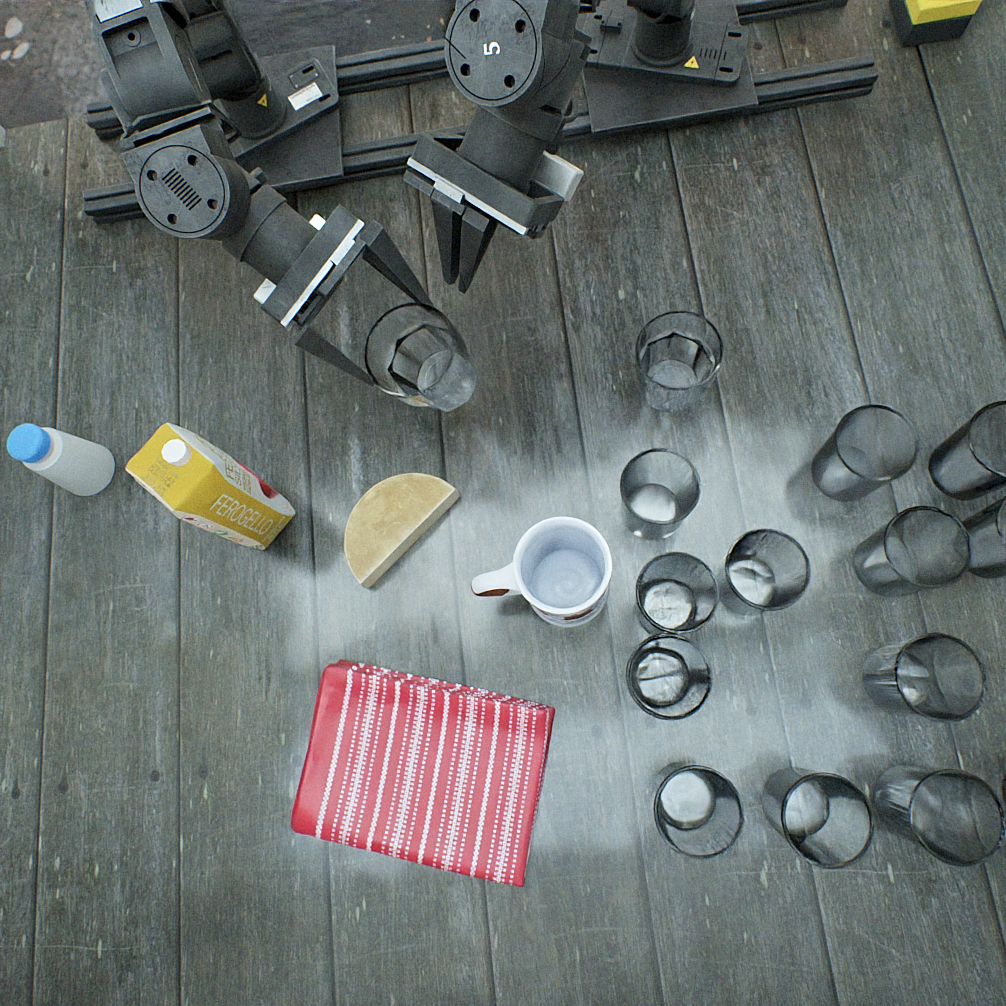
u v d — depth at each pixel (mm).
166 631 832
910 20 885
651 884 722
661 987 700
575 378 854
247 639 820
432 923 734
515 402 854
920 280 839
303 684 802
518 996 711
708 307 858
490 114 533
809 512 791
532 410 850
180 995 741
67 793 800
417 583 816
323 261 597
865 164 880
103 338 930
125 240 962
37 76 1974
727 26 890
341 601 820
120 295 943
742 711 751
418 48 949
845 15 931
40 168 1003
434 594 811
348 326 899
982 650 741
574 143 924
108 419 903
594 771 752
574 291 880
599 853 733
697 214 887
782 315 846
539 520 819
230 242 593
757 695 753
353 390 879
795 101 898
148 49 542
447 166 552
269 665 811
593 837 737
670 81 892
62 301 949
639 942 711
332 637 811
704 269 869
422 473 845
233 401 891
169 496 662
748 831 724
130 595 846
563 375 856
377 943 734
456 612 804
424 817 748
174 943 754
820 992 686
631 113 887
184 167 507
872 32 922
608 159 917
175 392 902
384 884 747
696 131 914
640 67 889
